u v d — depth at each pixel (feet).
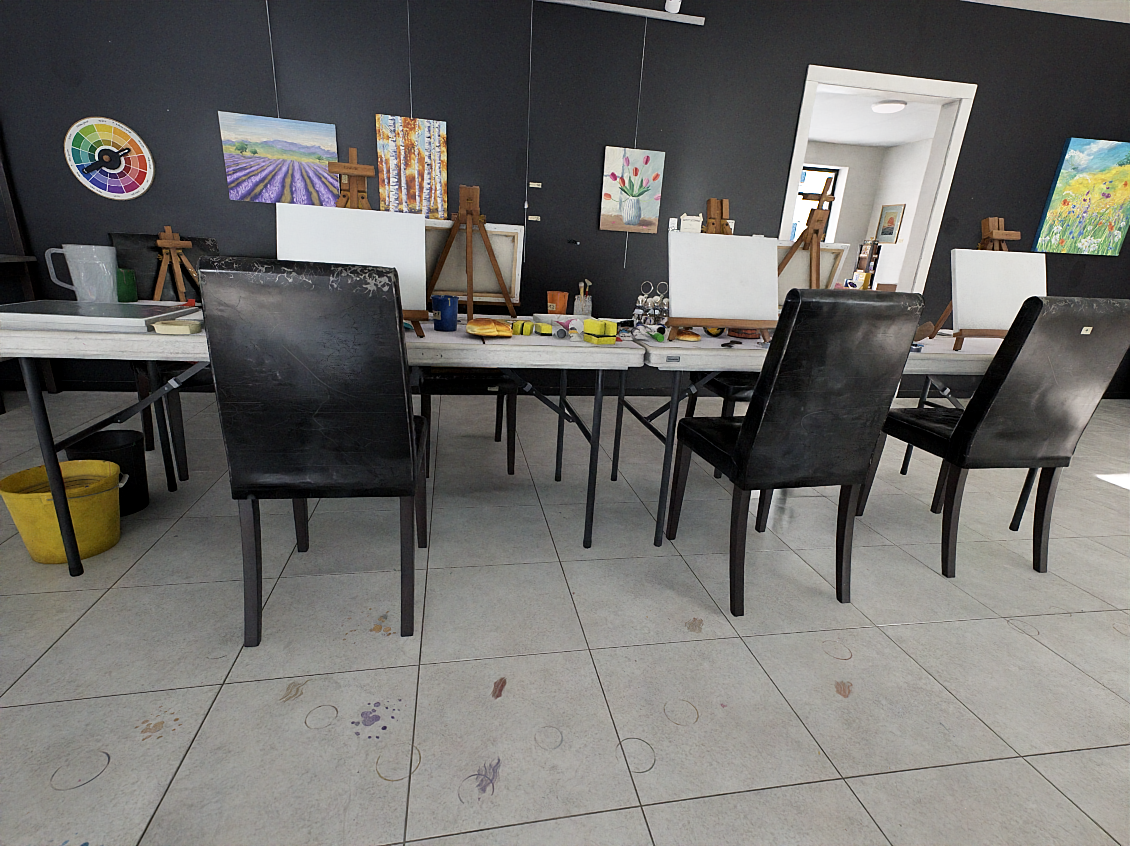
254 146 10.660
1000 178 13.936
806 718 4.391
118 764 3.717
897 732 4.328
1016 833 3.642
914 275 14.308
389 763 3.803
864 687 4.754
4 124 10.003
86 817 3.393
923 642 5.377
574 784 3.731
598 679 4.642
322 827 3.385
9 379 11.184
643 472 9.043
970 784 3.949
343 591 5.573
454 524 7.009
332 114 10.835
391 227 5.502
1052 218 14.407
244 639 4.752
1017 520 7.771
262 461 4.464
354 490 4.663
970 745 4.266
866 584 6.276
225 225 11.058
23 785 3.567
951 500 6.443
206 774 3.672
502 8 10.845
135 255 7.923
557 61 11.291
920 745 4.229
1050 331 5.676
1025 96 13.417
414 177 11.323
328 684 4.427
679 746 4.064
